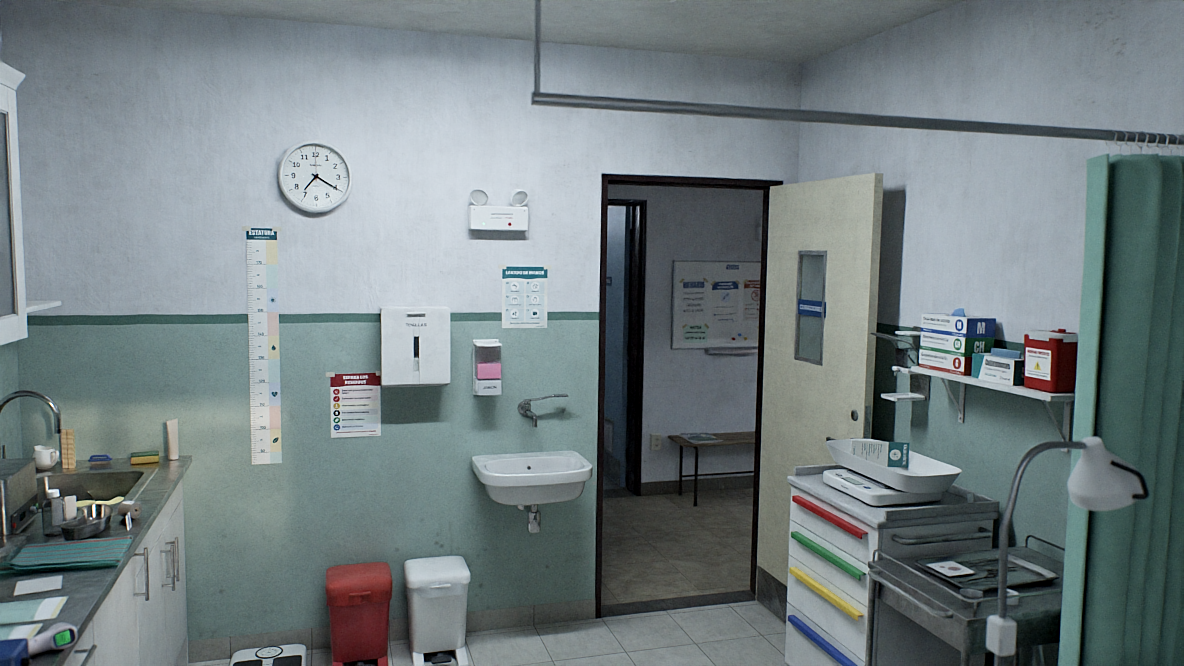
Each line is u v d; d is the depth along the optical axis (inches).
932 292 132.95
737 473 257.20
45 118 133.77
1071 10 107.41
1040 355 106.12
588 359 162.24
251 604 149.45
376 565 150.53
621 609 172.12
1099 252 85.62
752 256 253.93
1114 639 86.75
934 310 132.58
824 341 150.73
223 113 140.69
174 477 129.46
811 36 147.50
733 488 259.60
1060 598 96.91
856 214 141.04
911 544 111.72
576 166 157.98
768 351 170.13
